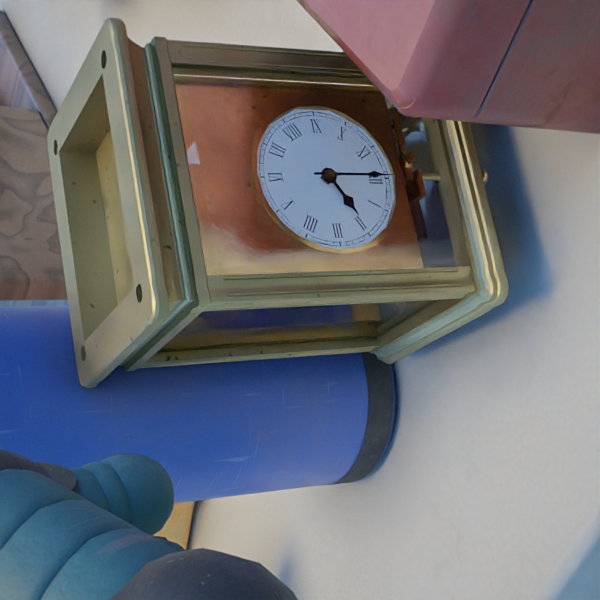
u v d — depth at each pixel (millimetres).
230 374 398
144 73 330
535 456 373
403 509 435
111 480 162
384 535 446
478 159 395
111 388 372
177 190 321
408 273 345
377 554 450
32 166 690
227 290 316
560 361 363
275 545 519
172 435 384
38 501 109
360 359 429
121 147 318
